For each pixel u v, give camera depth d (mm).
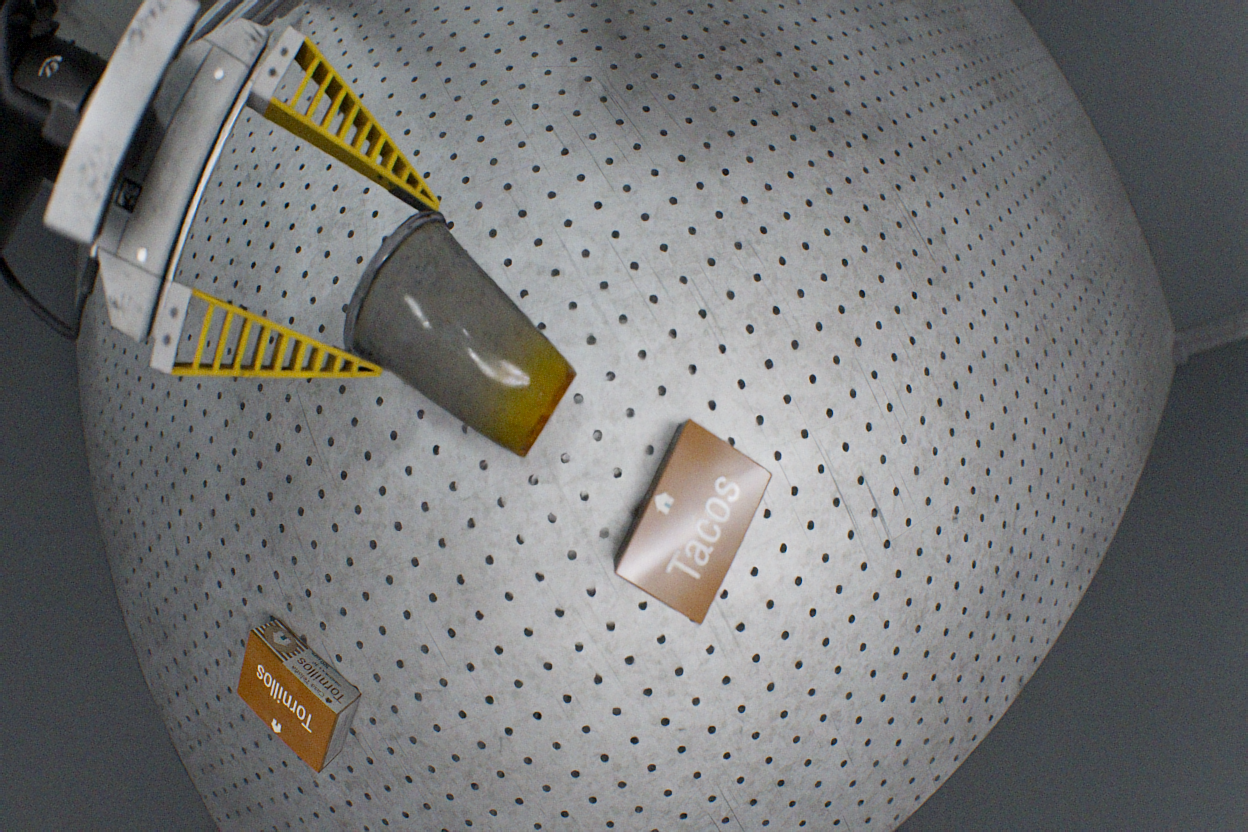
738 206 321
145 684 284
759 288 315
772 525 302
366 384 311
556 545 302
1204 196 175
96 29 717
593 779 288
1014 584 295
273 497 304
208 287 320
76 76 64
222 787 280
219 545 301
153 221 123
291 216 324
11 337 196
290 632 291
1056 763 190
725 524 263
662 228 319
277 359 196
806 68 333
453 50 336
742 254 317
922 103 333
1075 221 326
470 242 319
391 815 283
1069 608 290
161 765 251
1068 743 193
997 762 247
